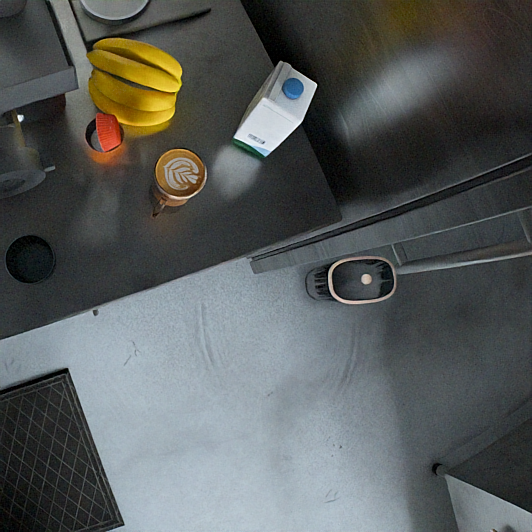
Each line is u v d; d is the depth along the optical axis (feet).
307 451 4.895
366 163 2.453
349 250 2.924
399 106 2.043
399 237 2.357
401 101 2.018
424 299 5.274
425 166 1.989
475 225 5.481
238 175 2.693
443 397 4.978
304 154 2.719
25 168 1.891
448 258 2.064
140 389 5.106
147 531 4.721
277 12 2.832
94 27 2.853
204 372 5.139
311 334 5.214
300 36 2.679
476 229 5.468
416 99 1.913
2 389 5.119
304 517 4.708
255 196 2.662
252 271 5.400
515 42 1.302
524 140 1.395
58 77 1.525
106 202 2.664
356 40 2.189
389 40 1.955
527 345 5.078
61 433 4.986
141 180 2.692
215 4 2.970
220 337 5.228
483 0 1.372
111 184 2.688
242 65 2.861
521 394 4.928
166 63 2.572
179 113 2.787
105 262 2.584
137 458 4.924
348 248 2.930
